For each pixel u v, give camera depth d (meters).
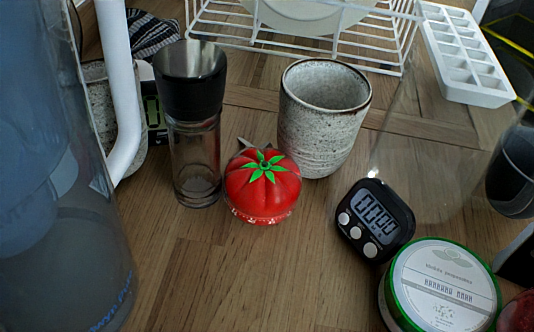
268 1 0.488
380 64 0.530
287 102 0.322
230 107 0.461
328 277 0.324
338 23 0.511
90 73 0.357
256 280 0.318
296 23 0.519
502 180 0.347
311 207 0.371
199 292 0.307
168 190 0.373
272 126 0.443
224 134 0.429
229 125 0.440
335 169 0.372
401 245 0.306
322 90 0.378
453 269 0.294
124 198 0.363
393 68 0.545
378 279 0.325
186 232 0.344
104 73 0.361
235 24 0.557
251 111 0.458
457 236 0.359
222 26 0.593
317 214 0.366
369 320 0.300
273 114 0.457
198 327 0.288
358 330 0.294
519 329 0.228
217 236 0.343
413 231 0.303
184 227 0.347
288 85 0.356
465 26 0.620
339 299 0.311
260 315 0.298
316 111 0.307
